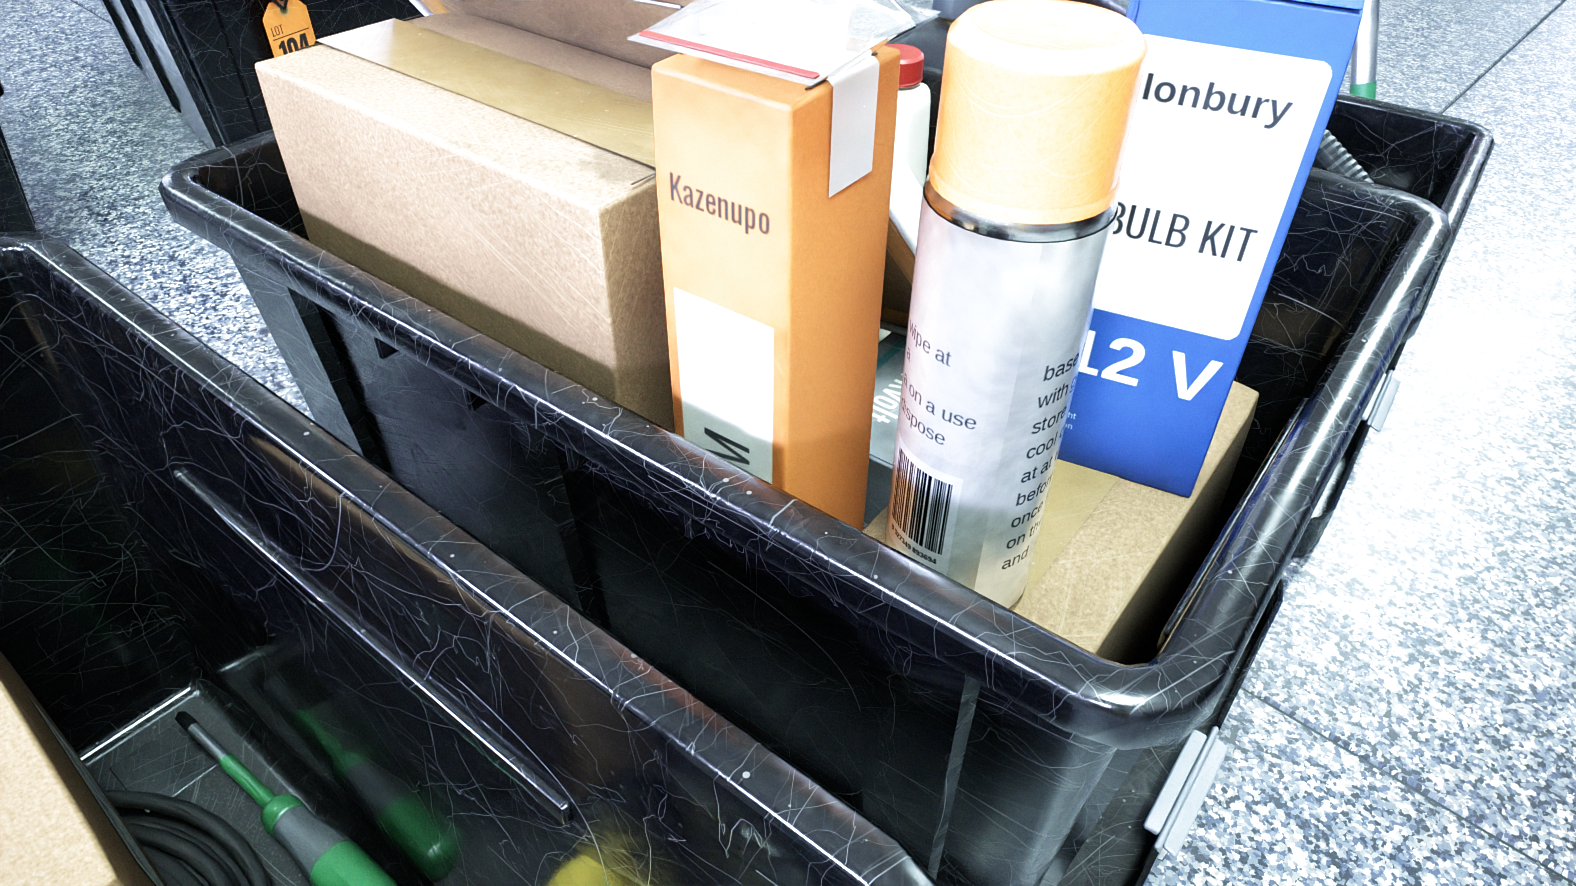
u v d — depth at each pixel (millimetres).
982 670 309
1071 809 366
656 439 373
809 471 426
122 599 613
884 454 559
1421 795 631
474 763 402
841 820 270
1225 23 382
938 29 841
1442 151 919
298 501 398
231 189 562
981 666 308
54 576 577
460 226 453
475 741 379
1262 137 399
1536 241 1191
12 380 526
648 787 308
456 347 418
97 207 1199
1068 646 301
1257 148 402
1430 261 486
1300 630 728
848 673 400
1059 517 500
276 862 576
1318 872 588
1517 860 596
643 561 459
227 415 409
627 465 376
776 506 346
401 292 450
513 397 403
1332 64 374
